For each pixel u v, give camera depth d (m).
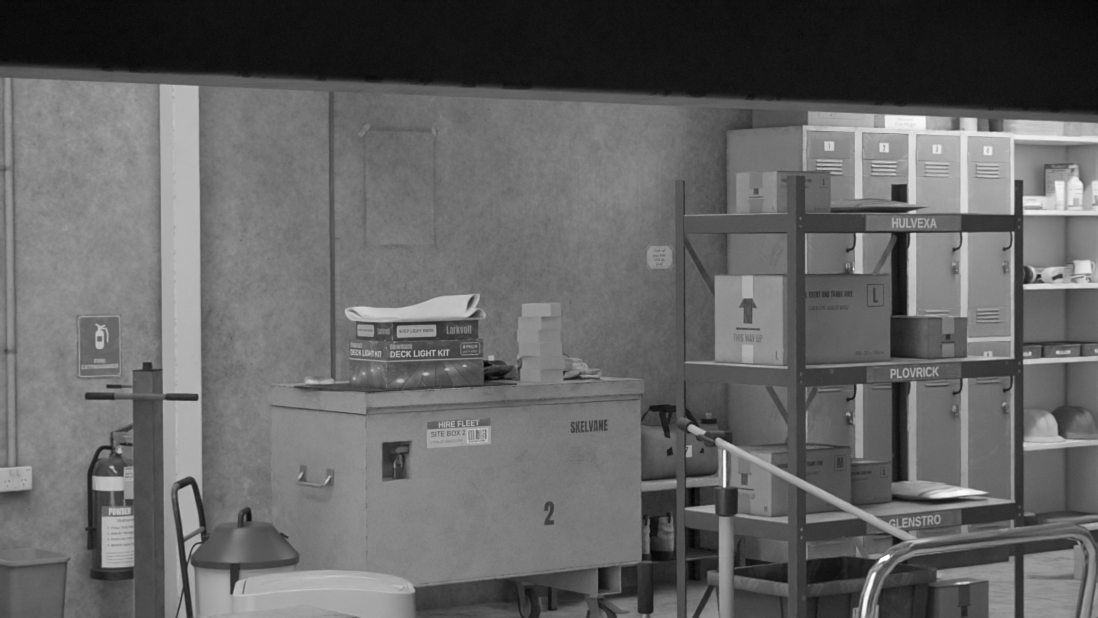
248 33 0.839
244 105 8.171
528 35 0.913
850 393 9.311
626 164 9.191
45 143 7.729
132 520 7.732
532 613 8.282
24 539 7.707
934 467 9.601
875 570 3.375
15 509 7.686
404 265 8.578
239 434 8.180
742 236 9.427
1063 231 10.703
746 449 6.596
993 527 9.816
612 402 7.957
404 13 0.878
